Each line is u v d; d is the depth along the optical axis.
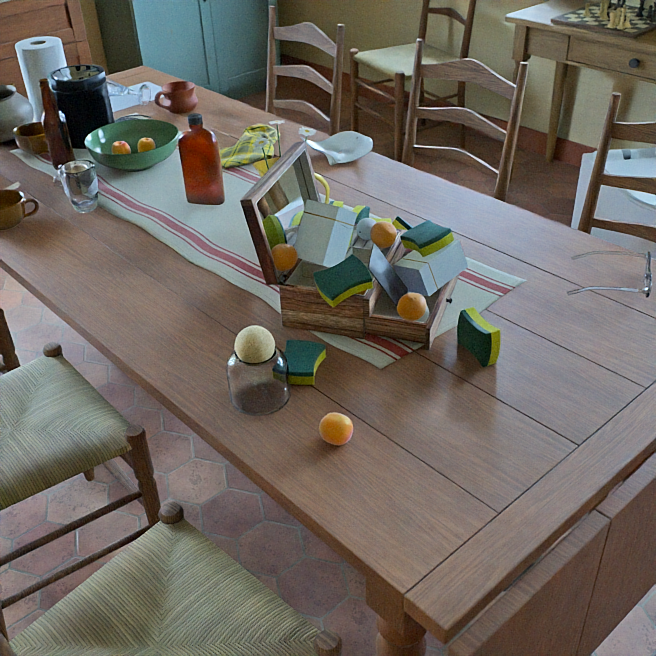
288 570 1.943
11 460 1.645
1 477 1.607
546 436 1.206
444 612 0.964
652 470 1.181
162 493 2.166
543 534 1.055
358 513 1.096
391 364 1.364
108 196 1.943
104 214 1.869
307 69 2.727
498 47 3.827
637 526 1.220
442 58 3.728
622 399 1.267
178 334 1.460
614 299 1.498
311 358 1.341
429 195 1.884
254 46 4.576
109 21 4.208
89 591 1.378
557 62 3.543
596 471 1.143
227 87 4.558
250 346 1.211
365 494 1.124
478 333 1.329
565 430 1.215
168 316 1.509
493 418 1.243
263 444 1.215
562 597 1.107
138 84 2.633
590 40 3.057
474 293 1.531
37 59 2.202
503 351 1.381
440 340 1.414
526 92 3.816
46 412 1.766
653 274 1.564
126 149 2.073
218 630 1.304
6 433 1.720
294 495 1.128
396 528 1.072
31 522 2.099
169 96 2.365
